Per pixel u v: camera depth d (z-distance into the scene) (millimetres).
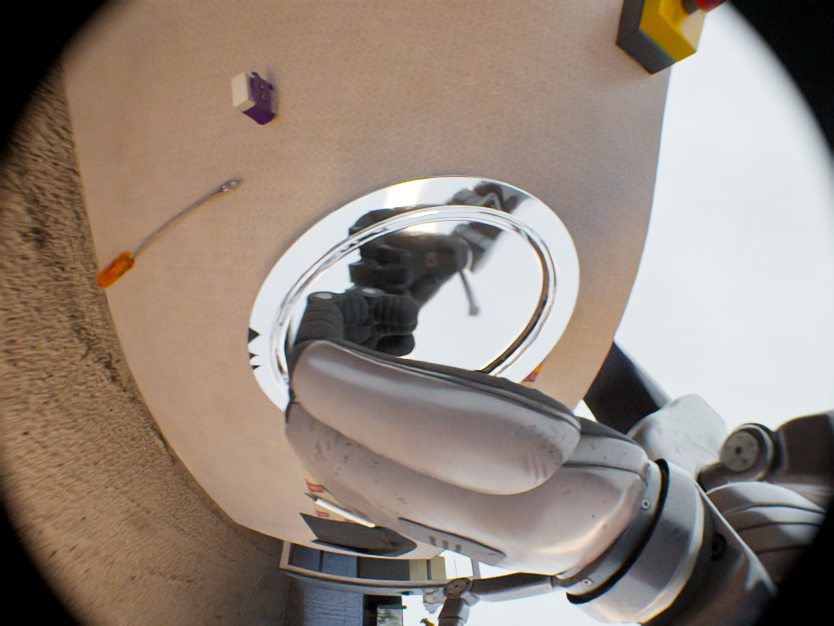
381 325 176
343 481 77
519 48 119
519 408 60
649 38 73
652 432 339
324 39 111
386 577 1924
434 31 114
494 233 212
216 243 199
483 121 166
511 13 97
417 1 94
